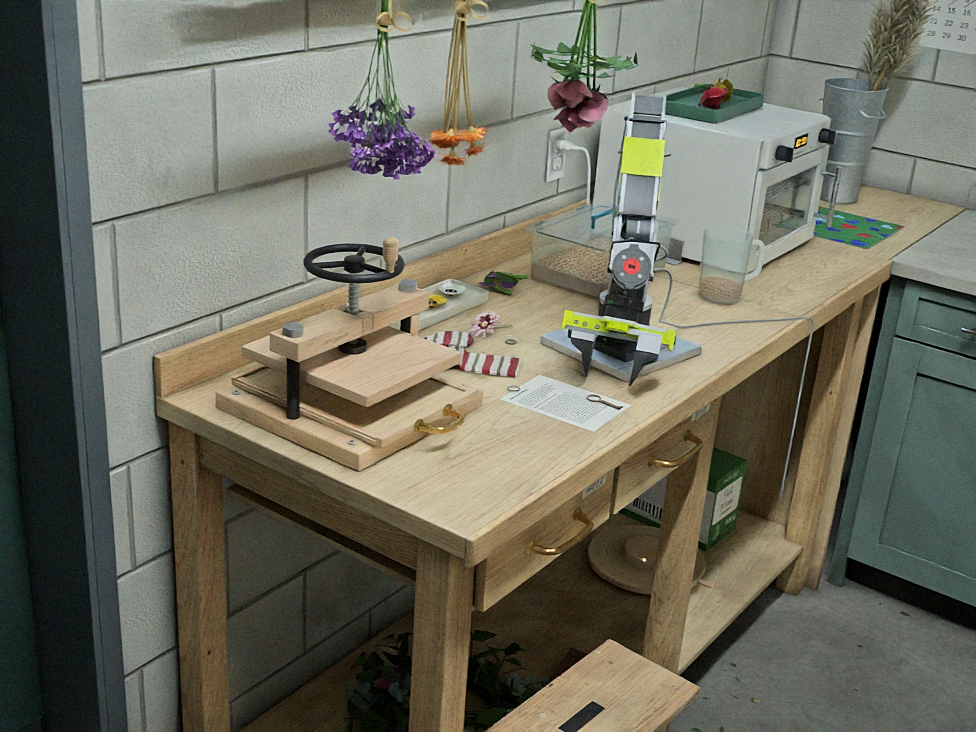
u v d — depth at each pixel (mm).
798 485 3056
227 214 1970
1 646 2050
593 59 2044
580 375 2132
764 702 2766
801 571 3127
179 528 2044
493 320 2253
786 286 2617
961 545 2963
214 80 1867
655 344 2024
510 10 2424
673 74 3050
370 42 2123
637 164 2098
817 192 2833
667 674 2037
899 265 2820
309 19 1990
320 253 1890
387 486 1743
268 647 2395
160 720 2200
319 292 2208
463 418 1858
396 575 1846
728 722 2696
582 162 2819
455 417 1871
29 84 1648
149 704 2163
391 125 1672
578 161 2804
